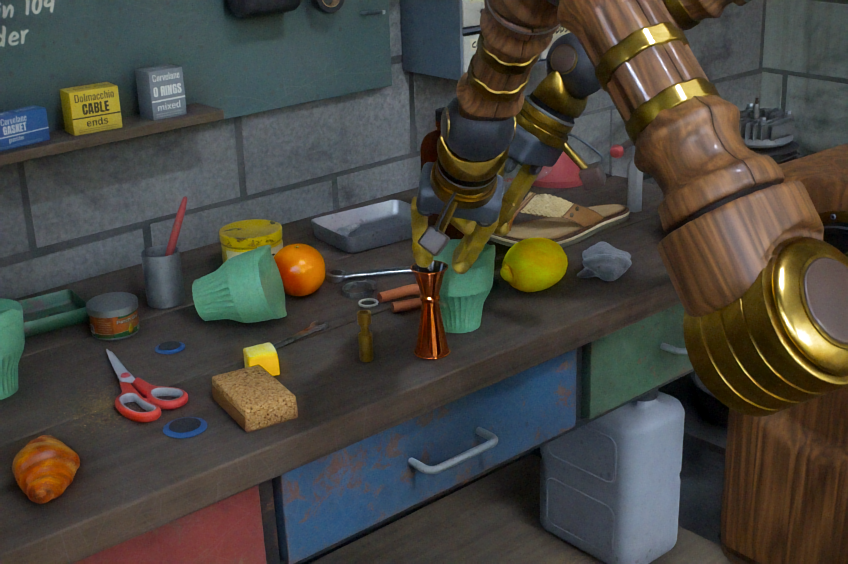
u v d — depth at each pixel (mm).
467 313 1457
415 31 1963
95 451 1210
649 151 796
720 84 2650
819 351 724
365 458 1330
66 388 1354
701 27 2548
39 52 1568
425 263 1304
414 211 1247
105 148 1692
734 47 2649
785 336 726
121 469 1173
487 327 1483
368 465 1336
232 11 1713
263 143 1871
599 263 1613
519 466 2396
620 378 1618
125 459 1192
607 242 1772
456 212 1218
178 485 1145
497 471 2380
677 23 1193
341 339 1462
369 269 1695
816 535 899
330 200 1993
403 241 1807
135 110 1687
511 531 2173
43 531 1069
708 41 2578
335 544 1351
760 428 916
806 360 727
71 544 1080
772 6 2682
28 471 1113
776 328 725
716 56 2612
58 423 1272
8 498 1126
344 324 1510
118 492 1131
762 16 2695
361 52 1930
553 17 933
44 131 1553
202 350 1444
